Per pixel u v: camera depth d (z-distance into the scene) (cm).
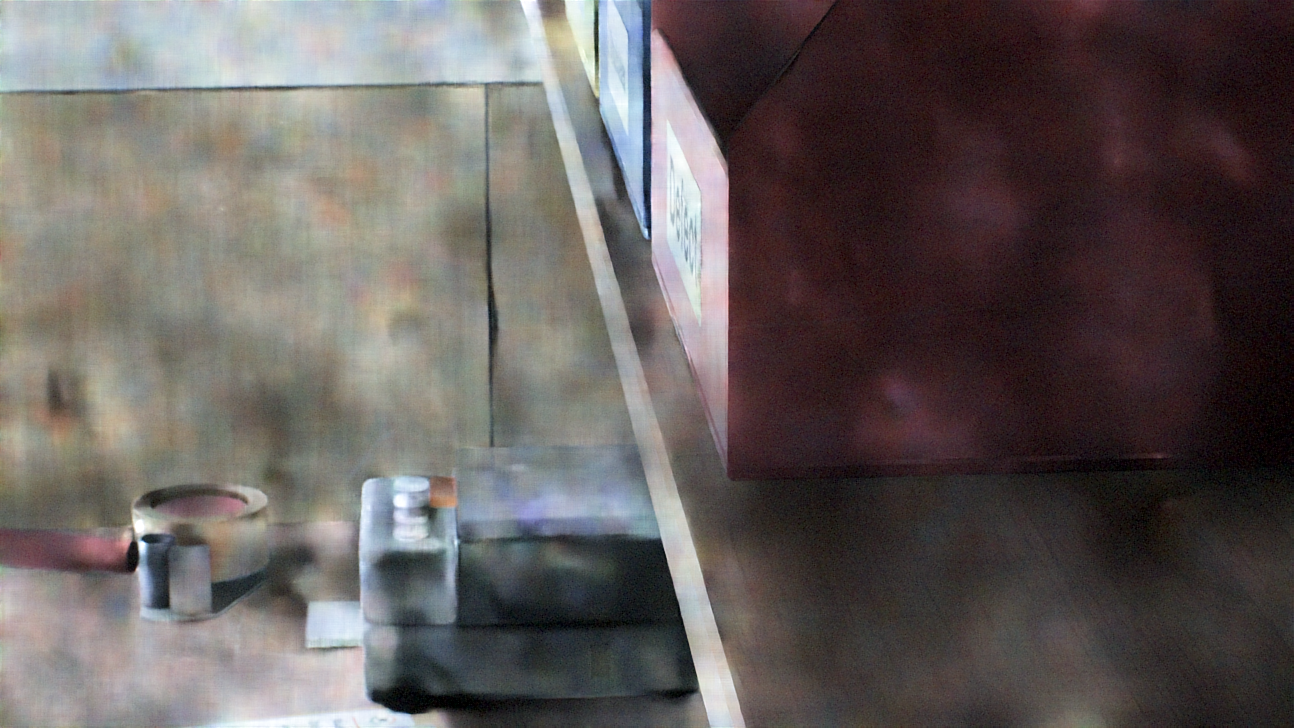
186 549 229.9
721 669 52.9
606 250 84.2
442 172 268.0
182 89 265.6
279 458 273.2
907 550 58.8
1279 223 62.7
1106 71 61.6
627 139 91.0
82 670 220.0
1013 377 63.1
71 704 213.5
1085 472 63.8
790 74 61.1
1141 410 63.5
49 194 265.7
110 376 270.2
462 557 209.8
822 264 62.1
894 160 61.7
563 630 211.8
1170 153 62.1
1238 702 51.0
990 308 62.6
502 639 211.5
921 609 55.6
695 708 212.8
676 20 80.5
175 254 267.9
